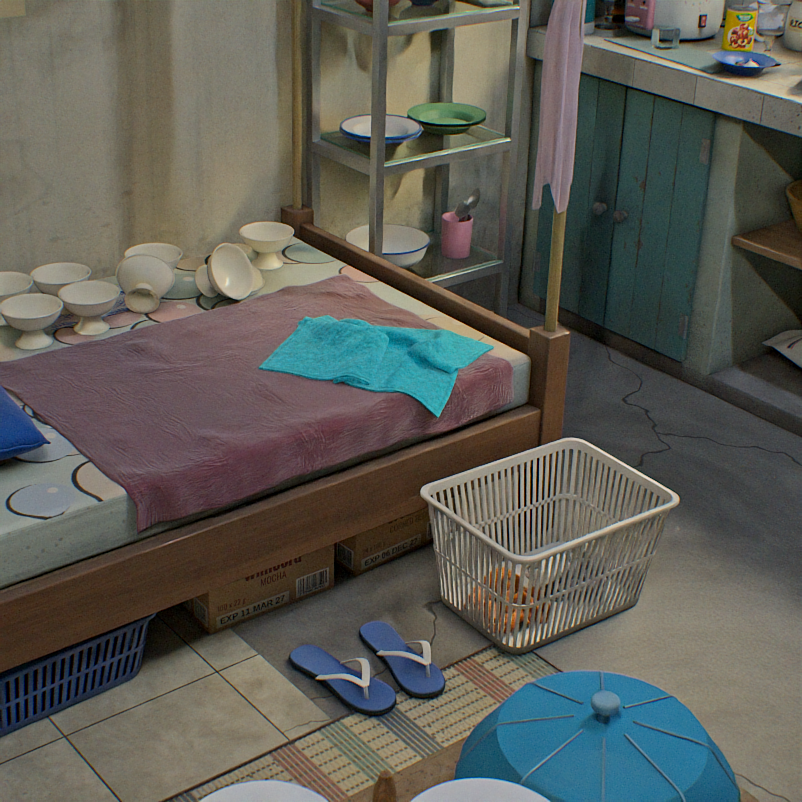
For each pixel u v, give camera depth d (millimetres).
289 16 3323
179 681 2560
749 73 3371
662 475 3283
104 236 3232
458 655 2652
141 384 2711
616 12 3865
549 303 2825
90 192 3168
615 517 2859
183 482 2411
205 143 3308
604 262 3823
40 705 2433
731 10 3573
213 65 3245
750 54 3456
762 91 3258
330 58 3439
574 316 3998
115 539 2382
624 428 3487
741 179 3444
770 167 3498
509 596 2575
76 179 3135
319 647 2662
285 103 3406
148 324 2965
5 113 2976
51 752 2382
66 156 3100
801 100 3196
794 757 2424
